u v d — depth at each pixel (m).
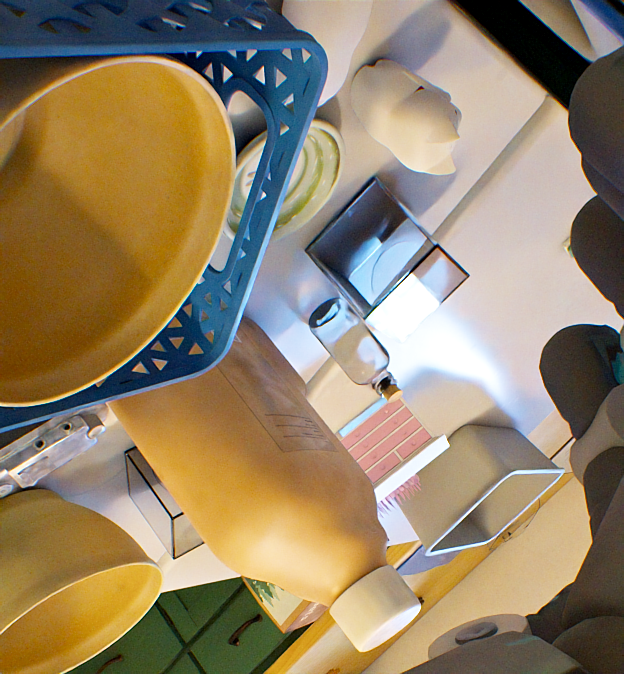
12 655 0.756
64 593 0.795
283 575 0.593
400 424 0.989
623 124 0.059
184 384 0.591
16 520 0.683
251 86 0.422
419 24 0.577
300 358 0.826
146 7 0.341
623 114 0.059
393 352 0.936
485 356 1.105
